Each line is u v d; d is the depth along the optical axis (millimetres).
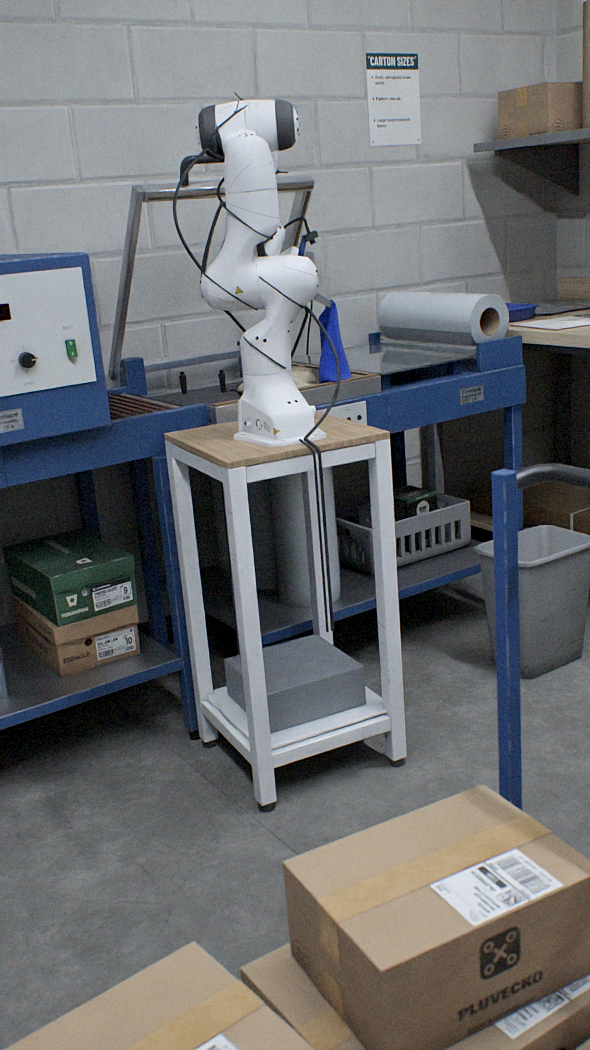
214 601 2986
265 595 3000
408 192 3487
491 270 3764
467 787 2383
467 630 3242
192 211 3064
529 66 3670
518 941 1166
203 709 2598
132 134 2915
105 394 2348
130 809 2406
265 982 1271
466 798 1373
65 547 2715
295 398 2254
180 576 2566
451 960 1122
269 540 2998
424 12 3377
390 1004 1095
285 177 2796
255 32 3060
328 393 2689
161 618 3187
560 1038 1181
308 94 3200
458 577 3081
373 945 1115
